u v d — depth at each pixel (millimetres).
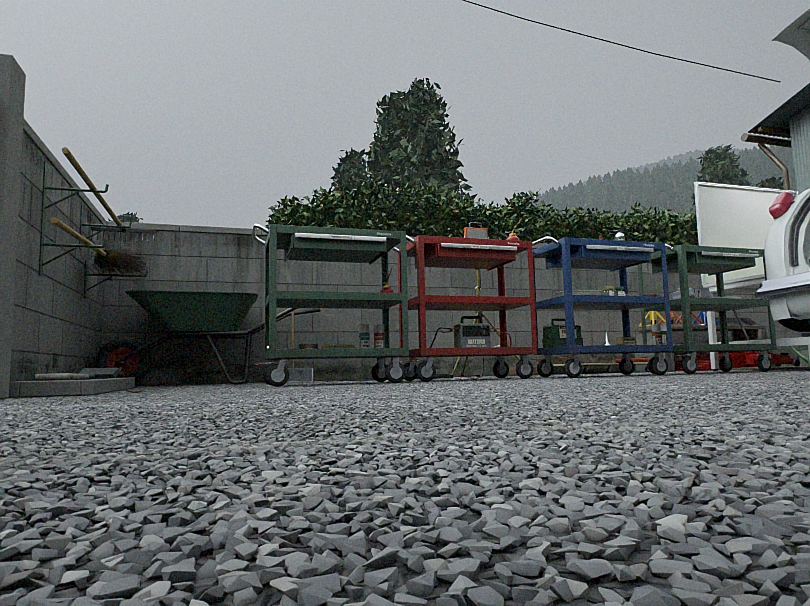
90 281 3669
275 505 347
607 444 602
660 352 3616
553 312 5158
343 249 3092
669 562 238
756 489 381
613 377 3398
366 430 808
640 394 1481
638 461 474
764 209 5003
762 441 596
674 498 350
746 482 399
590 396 1460
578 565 232
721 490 382
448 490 399
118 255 3281
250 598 217
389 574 233
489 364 4907
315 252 3175
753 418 805
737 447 564
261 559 249
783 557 235
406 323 3157
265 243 3319
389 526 319
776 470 425
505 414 962
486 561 247
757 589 213
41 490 438
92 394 2358
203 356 4207
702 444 579
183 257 4242
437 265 3666
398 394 1821
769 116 6416
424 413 1034
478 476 430
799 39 2404
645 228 7161
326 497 373
